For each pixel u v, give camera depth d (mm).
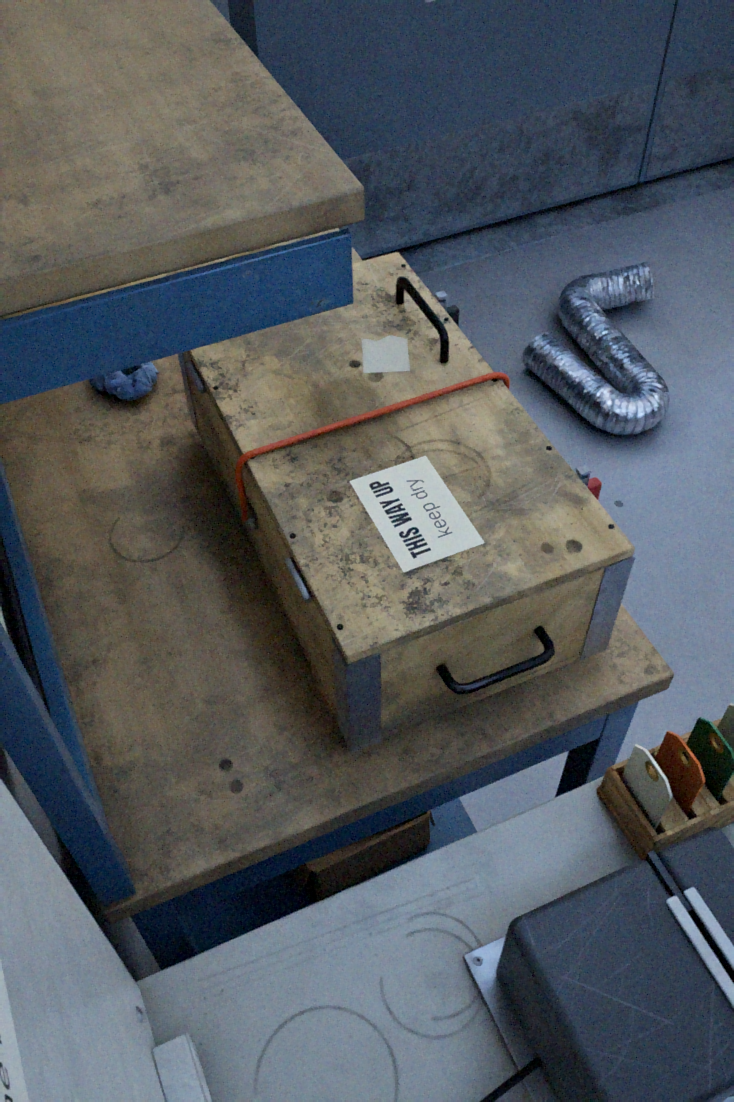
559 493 921
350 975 791
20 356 439
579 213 3095
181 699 1001
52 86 524
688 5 2777
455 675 912
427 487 928
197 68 534
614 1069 631
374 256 2972
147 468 1207
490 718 980
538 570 864
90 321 441
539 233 3031
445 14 2503
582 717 990
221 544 1128
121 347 457
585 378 2461
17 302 426
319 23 2389
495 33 2597
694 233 3020
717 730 801
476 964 787
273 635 1048
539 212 3103
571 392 2475
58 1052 415
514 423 981
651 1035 644
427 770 946
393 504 915
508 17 2580
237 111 503
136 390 1266
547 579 858
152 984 789
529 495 920
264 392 1017
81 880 924
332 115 2575
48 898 519
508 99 2757
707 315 2768
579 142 2963
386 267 1149
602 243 2996
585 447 2451
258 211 445
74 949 544
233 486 1087
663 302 2809
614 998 658
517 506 912
